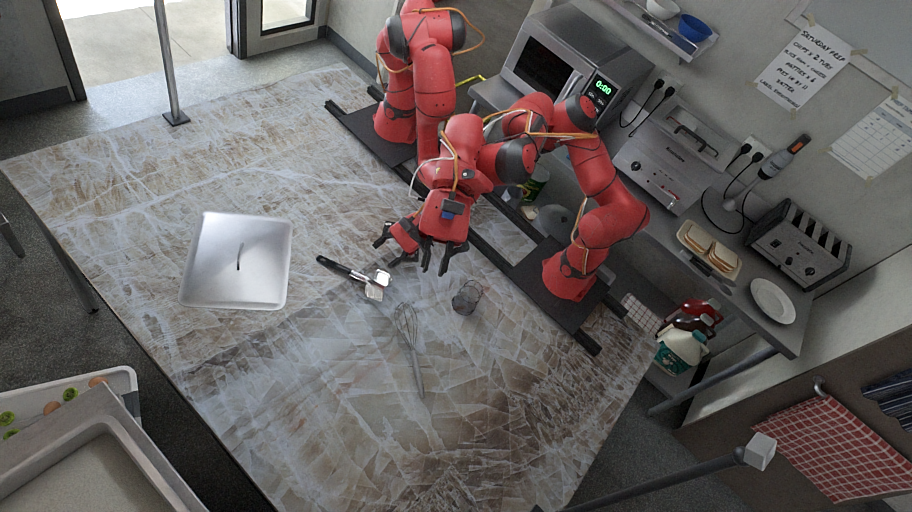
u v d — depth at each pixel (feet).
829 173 6.512
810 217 6.646
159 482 2.856
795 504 7.175
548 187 9.563
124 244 4.121
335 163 5.497
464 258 5.308
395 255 5.017
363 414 3.957
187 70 9.291
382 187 5.522
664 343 7.513
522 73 7.284
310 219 4.925
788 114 6.475
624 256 9.245
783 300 6.318
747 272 6.489
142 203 4.402
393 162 5.653
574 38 6.617
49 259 6.396
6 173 4.135
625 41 7.317
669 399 7.632
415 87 4.056
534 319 5.134
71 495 2.800
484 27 14.434
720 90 6.843
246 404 3.705
